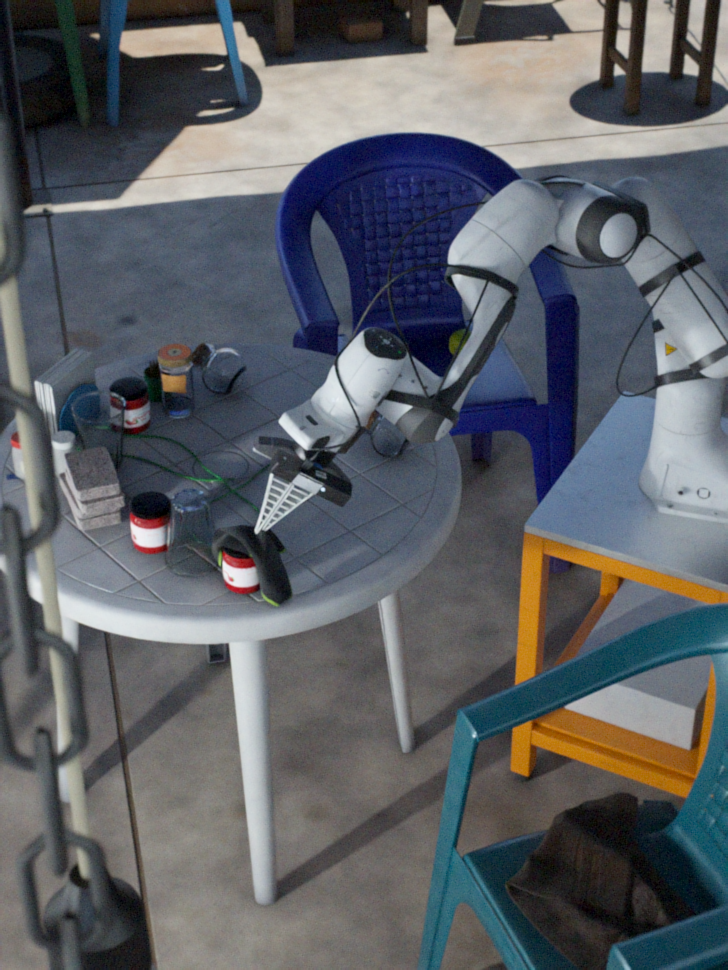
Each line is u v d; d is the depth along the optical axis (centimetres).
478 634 386.2
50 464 31.4
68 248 519.2
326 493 271.2
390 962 317.7
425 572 402.7
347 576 289.1
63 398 314.7
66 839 36.5
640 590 358.0
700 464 315.2
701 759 326.7
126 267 510.4
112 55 568.6
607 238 276.9
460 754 274.8
